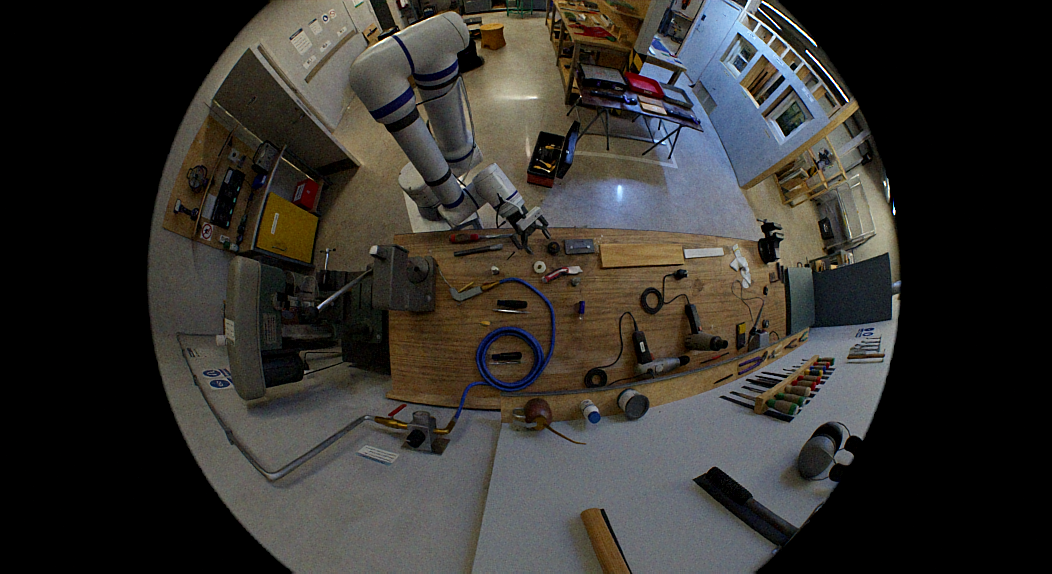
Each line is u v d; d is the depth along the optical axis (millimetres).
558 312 890
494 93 2141
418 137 465
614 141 2037
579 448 454
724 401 499
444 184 641
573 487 309
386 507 220
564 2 1416
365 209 1914
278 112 796
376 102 322
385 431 516
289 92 697
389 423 489
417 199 874
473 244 929
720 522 100
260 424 250
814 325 858
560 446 473
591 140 2031
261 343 381
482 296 897
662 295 900
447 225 1063
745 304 893
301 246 1611
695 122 1353
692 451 325
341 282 826
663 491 236
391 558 102
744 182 1902
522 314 888
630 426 526
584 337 875
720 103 1831
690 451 328
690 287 906
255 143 880
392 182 1955
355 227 1886
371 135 2071
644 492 251
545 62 2268
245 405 272
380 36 1887
